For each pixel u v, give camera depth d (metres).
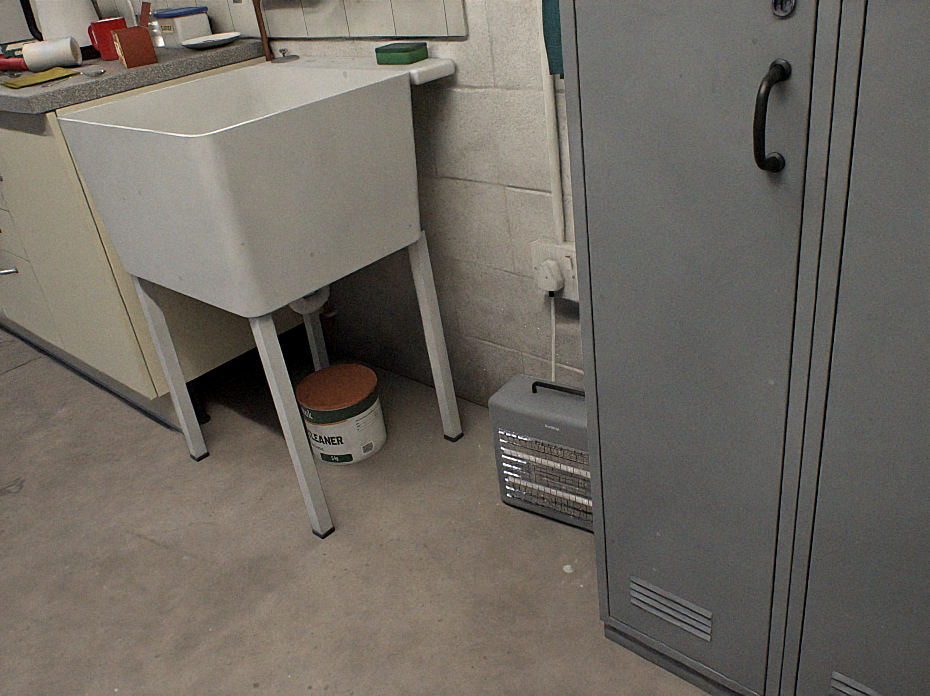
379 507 1.782
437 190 1.852
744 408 0.977
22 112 1.697
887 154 0.743
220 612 1.562
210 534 1.773
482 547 1.631
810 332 0.875
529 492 1.659
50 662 1.502
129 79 1.787
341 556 1.659
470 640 1.428
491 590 1.526
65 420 2.295
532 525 1.670
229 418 2.193
